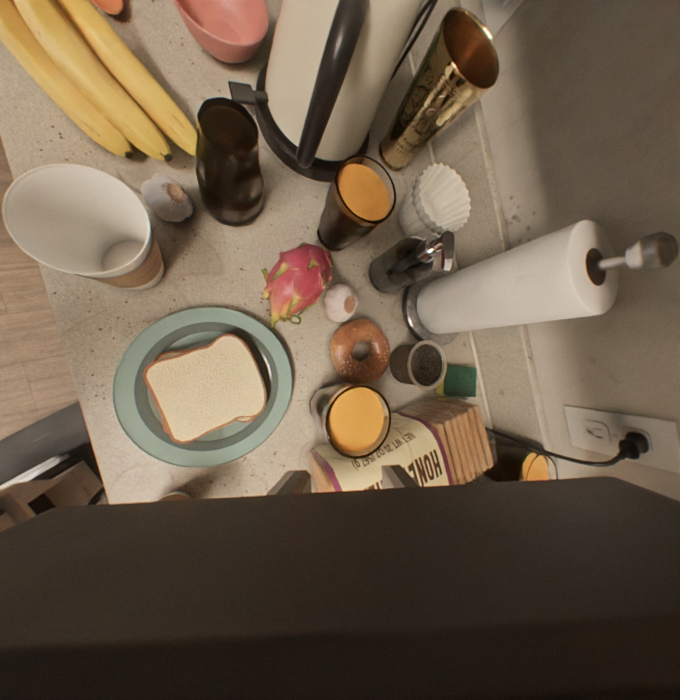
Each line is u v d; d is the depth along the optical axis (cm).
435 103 33.1
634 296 31.1
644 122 27.4
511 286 29.3
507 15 35.4
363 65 26.2
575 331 37.3
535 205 38.1
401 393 44.2
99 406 28.4
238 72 36.1
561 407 41.4
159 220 31.5
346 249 41.4
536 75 34.5
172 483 30.7
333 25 20.0
